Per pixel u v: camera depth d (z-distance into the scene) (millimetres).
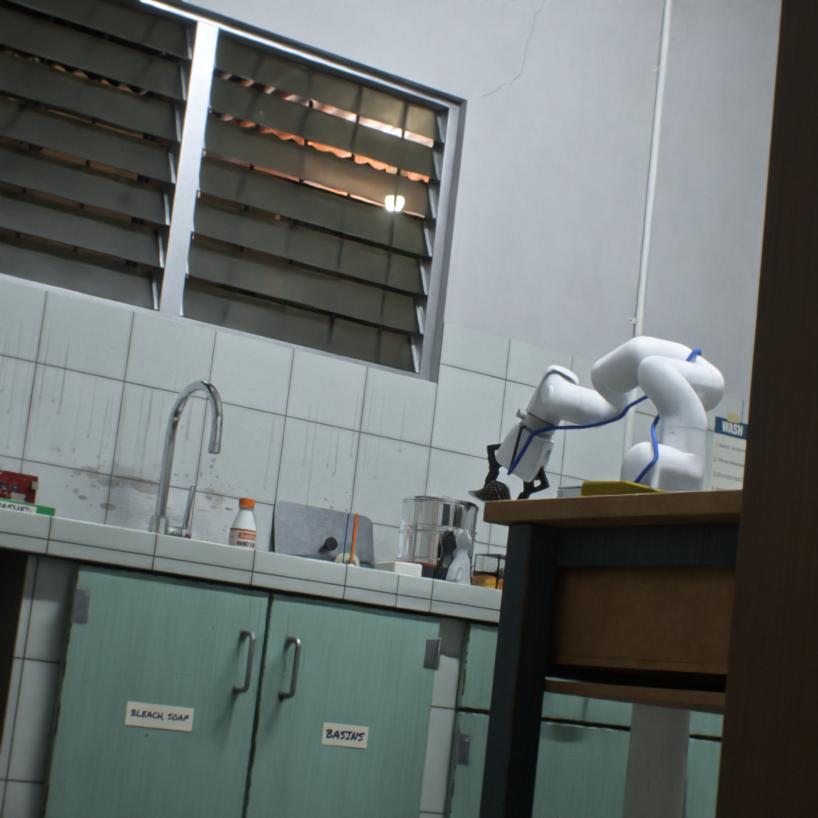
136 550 3237
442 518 3902
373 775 3501
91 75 5728
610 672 1977
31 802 3125
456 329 4455
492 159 4559
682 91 4953
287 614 3416
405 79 4428
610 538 1848
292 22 4245
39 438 3812
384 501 4300
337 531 4205
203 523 4020
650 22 4902
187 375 4022
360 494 4262
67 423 3850
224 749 3321
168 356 3998
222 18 4162
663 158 4896
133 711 3221
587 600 1898
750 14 5126
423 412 4382
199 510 4016
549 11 4700
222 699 3325
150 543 3254
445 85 4490
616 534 1842
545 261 4635
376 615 3530
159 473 3966
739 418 4989
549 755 3751
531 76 4650
